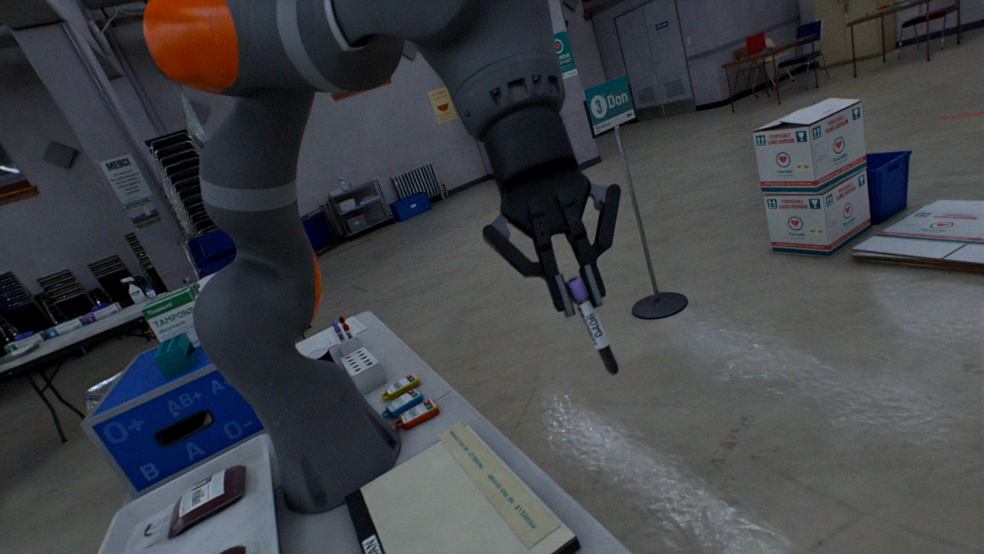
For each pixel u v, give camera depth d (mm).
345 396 923
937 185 3049
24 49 4766
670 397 2055
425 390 1187
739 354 2163
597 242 451
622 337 2630
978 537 1221
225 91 657
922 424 1548
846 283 2393
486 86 426
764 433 1714
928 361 1775
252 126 720
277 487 1014
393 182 9283
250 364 808
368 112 8967
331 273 6716
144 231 5364
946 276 2192
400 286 4976
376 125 9061
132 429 1137
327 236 8858
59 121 7206
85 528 2662
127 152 5197
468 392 2637
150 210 5356
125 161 5200
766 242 3105
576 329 2886
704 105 9084
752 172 4565
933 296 2095
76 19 5379
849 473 1473
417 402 1136
